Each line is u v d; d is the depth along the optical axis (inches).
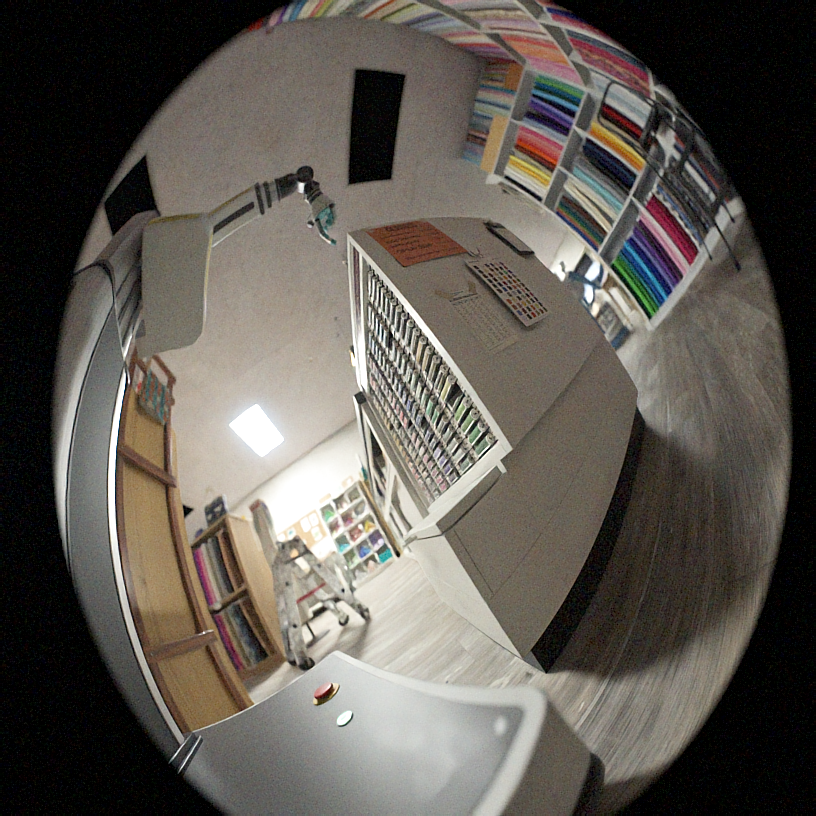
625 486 16.32
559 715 2.04
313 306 94.39
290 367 110.60
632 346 58.87
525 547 11.59
